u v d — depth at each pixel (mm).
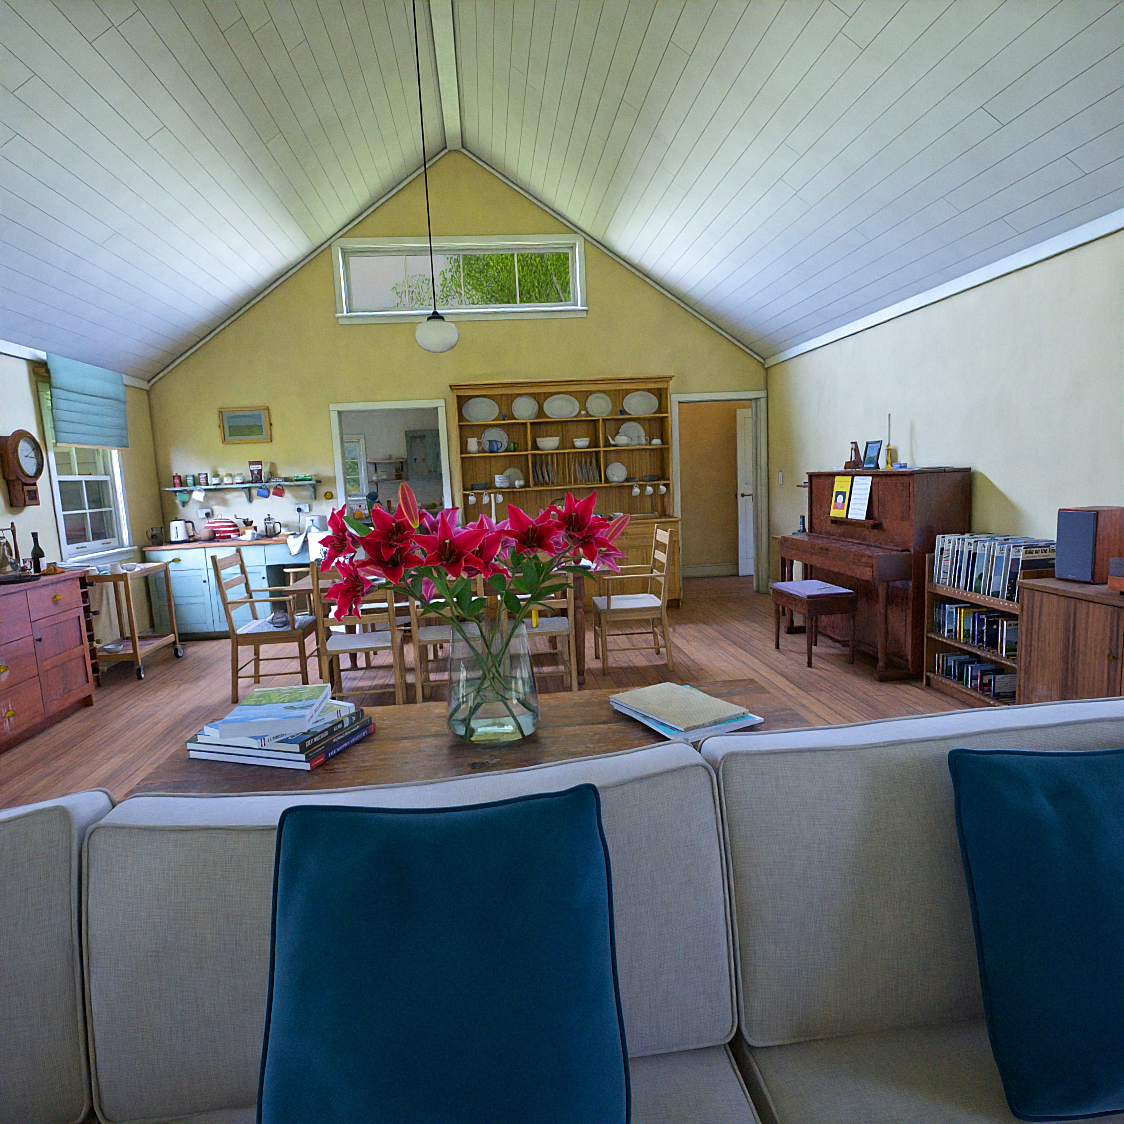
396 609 5388
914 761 1140
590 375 7248
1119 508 3128
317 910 909
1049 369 3739
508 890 917
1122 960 940
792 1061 1089
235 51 3956
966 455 4426
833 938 1097
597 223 6665
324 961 885
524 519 1428
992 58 2931
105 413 5874
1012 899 996
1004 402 4076
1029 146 3213
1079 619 3024
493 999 857
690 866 1094
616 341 7231
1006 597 3652
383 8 4485
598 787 1104
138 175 4284
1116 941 946
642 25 3922
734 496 8995
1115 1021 931
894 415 5172
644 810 1098
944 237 4093
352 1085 836
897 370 5100
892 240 4390
